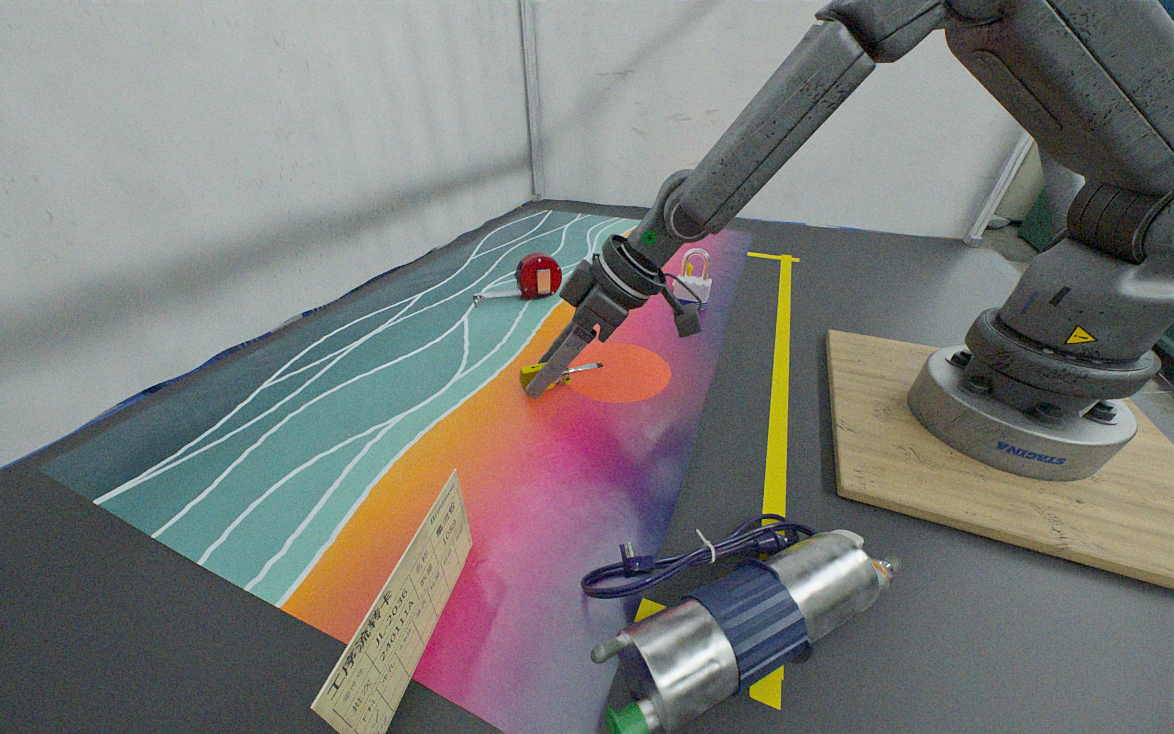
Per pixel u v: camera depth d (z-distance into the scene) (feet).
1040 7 0.709
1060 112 0.825
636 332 1.934
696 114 3.107
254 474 1.275
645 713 0.687
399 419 1.470
